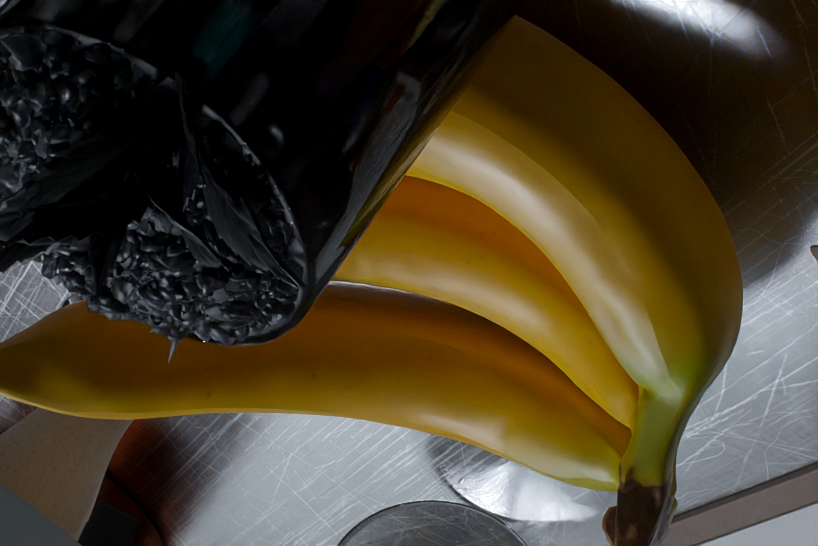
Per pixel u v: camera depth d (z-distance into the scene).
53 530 0.126
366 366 0.463
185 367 0.460
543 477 0.562
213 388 0.463
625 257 0.374
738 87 0.408
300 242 0.275
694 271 0.371
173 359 0.459
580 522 0.571
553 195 0.375
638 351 0.382
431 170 0.388
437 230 0.445
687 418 0.389
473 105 0.373
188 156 0.236
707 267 0.372
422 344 0.462
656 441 0.390
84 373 0.456
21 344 0.457
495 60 0.373
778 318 0.457
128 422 0.596
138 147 0.252
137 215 0.248
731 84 0.409
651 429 0.390
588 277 0.381
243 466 0.652
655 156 0.373
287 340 0.463
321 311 0.466
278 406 0.469
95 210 0.242
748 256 0.447
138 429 0.672
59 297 0.630
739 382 0.483
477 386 0.457
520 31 0.380
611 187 0.370
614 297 0.379
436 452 0.582
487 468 0.574
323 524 0.654
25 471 0.558
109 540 0.153
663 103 0.424
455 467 0.583
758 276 0.450
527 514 0.582
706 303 0.373
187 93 0.262
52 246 0.267
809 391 0.472
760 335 0.466
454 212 0.445
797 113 0.405
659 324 0.376
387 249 0.450
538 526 0.584
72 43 0.266
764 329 0.463
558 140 0.371
